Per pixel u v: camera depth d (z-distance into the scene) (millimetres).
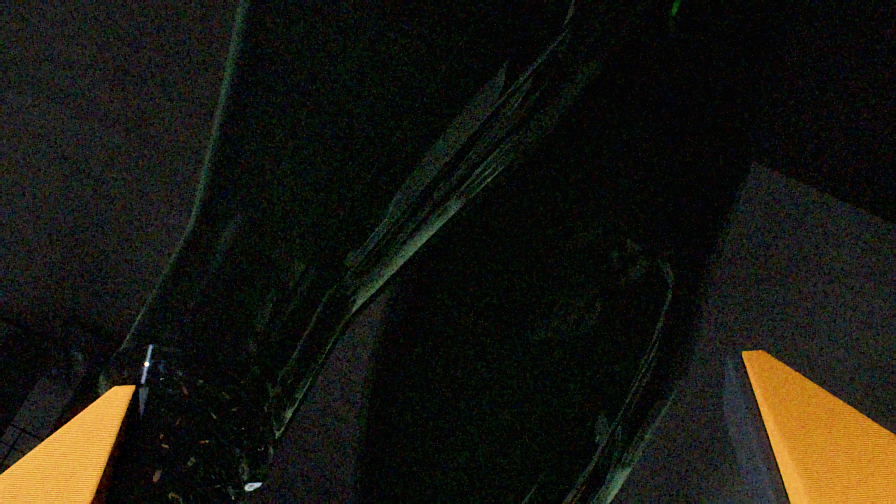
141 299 2021
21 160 1907
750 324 1586
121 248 1955
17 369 2179
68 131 1824
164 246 1913
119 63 1697
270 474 2213
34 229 2007
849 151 527
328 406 2022
